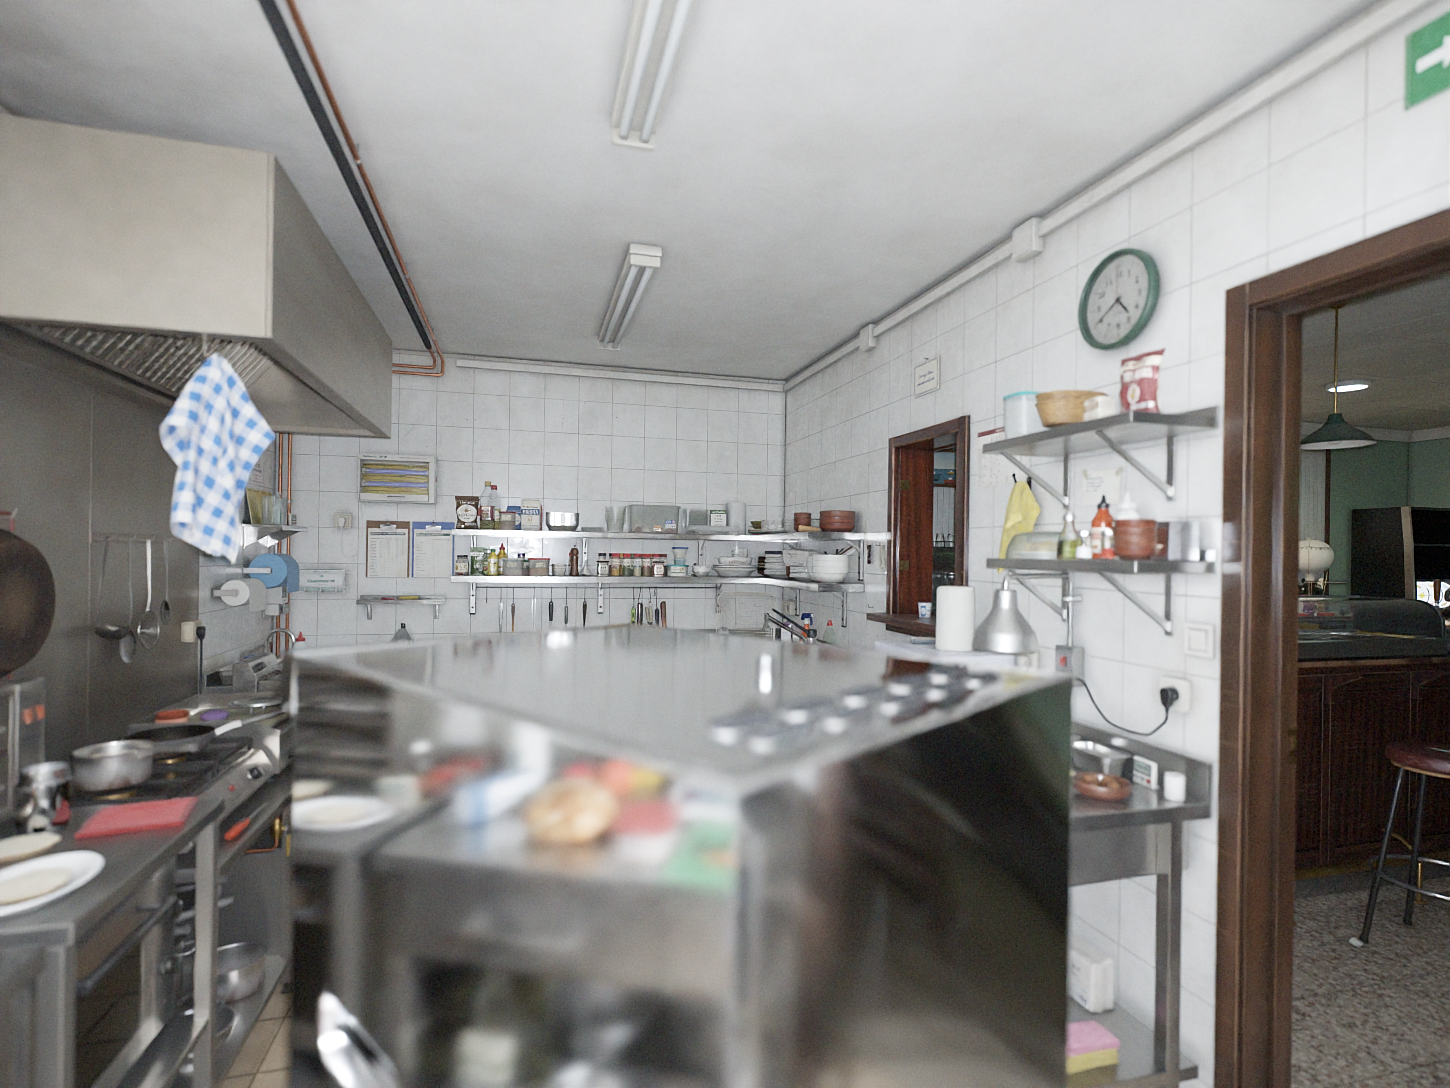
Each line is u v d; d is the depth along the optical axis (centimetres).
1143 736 203.2
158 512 276.7
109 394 243.7
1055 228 238.2
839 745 61.0
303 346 199.4
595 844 58.9
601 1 152.7
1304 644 292.9
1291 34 159.3
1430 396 503.9
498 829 68.8
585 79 178.1
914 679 93.3
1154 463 200.9
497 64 173.1
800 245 272.2
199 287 170.2
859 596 375.9
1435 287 304.4
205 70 176.9
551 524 423.7
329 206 246.7
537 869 64.4
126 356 231.3
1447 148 137.8
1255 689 174.3
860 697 79.7
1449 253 141.1
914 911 67.6
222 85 182.6
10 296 160.7
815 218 250.1
